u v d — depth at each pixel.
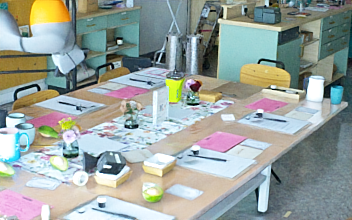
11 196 2.243
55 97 3.500
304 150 5.002
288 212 3.909
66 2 4.343
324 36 6.268
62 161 2.488
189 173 2.524
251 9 5.832
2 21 1.948
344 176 4.495
